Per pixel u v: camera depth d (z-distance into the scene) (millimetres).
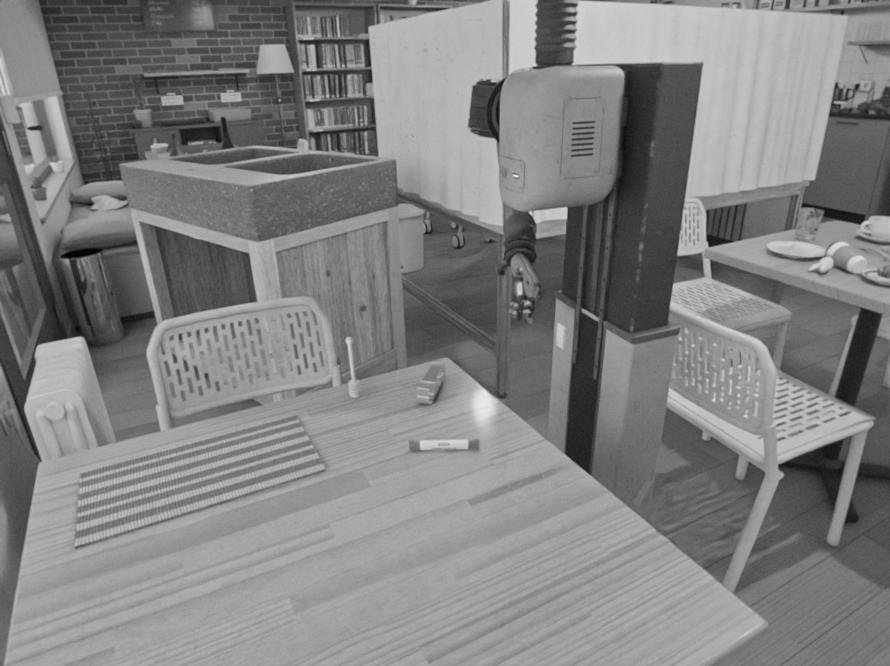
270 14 5947
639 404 1091
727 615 589
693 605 602
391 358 2593
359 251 2306
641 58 2113
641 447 1140
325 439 898
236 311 1381
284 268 2052
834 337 2895
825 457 1897
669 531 1719
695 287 2328
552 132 873
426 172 2525
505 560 667
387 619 598
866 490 1849
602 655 554
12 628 592
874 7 4843
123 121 5680
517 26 1857
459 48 2108
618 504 748
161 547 697
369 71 6584
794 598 1482
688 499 1843
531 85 868
